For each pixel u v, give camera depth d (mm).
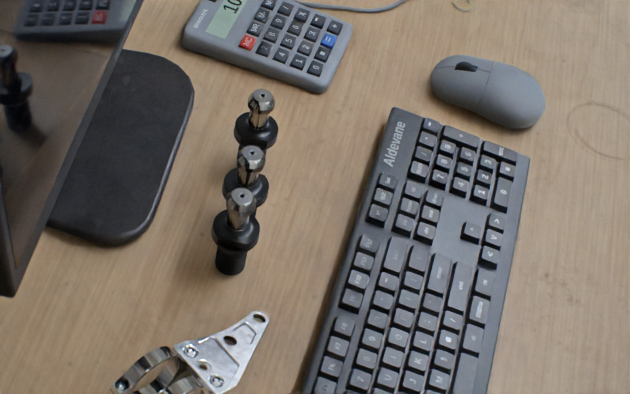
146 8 1090
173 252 904
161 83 1004
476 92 1046
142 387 819
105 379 818
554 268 959
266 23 1078
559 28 1178
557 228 990
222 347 832
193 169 965
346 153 1007
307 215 952
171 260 898
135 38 1059
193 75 1039
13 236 691
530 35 1161
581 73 1135
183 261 900
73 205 899
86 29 769
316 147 1005
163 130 968
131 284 877
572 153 1056
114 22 841
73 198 903
